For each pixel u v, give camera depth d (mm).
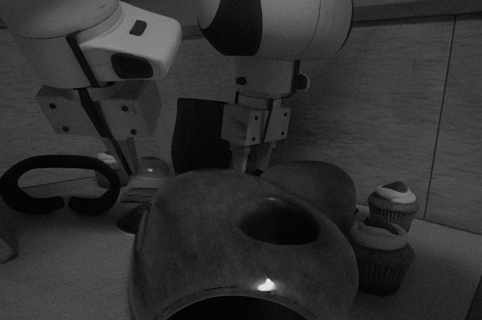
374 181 663
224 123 509
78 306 319
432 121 584
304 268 237
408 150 616
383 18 608
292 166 448
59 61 264
